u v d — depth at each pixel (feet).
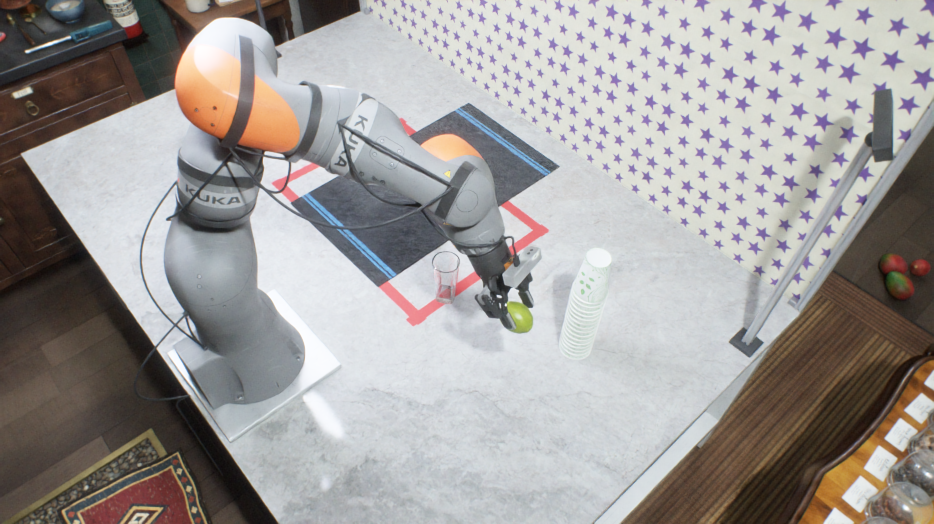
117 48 7.745
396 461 4.720
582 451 4.785
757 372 8.203
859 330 8.618
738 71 4.947
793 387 8.076
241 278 4.078
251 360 4.706
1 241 8.194
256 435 4.831
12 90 7.262
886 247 9.558
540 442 4.824
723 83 5.096
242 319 4.265
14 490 7.179
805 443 7.618
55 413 7.756
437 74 7.667
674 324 5.496
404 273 5.802
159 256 5.889
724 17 4.811
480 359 5.260
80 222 6.135
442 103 7.326
